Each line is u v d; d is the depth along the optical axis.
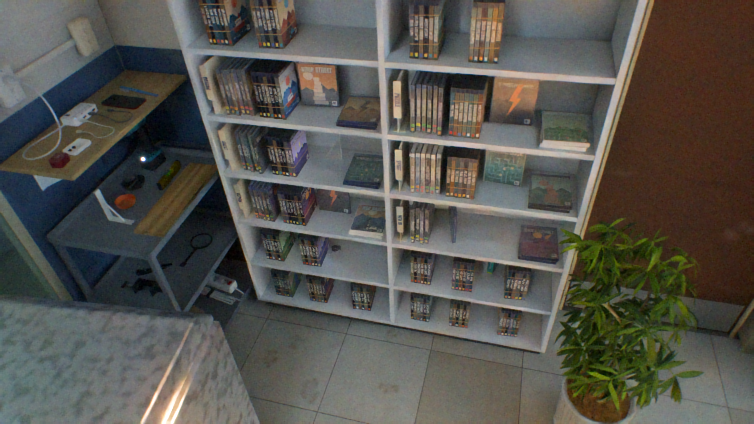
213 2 1.588
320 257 2.270
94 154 1.671
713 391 2.147
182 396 1.263
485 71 1.476
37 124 1.775
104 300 2.086
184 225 2.402
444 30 1.571
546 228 2.013
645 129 1.816
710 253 2.084
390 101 1.682
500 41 1.491
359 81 1.876
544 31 1.598
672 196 1.960
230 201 2.107
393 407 2.161
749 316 2.270
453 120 1.635
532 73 1.445
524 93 1.631
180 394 1.267
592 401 1.852
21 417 1.140
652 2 1.539
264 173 1.993
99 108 1.896
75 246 1.831
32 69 1.709
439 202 1.833
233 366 1.545
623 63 1.363
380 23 1.461
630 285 1.417
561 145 1.586
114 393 1.174
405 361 2.321
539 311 2.069
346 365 2.320
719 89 1.666
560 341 2.360
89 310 1.360
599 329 1.504
